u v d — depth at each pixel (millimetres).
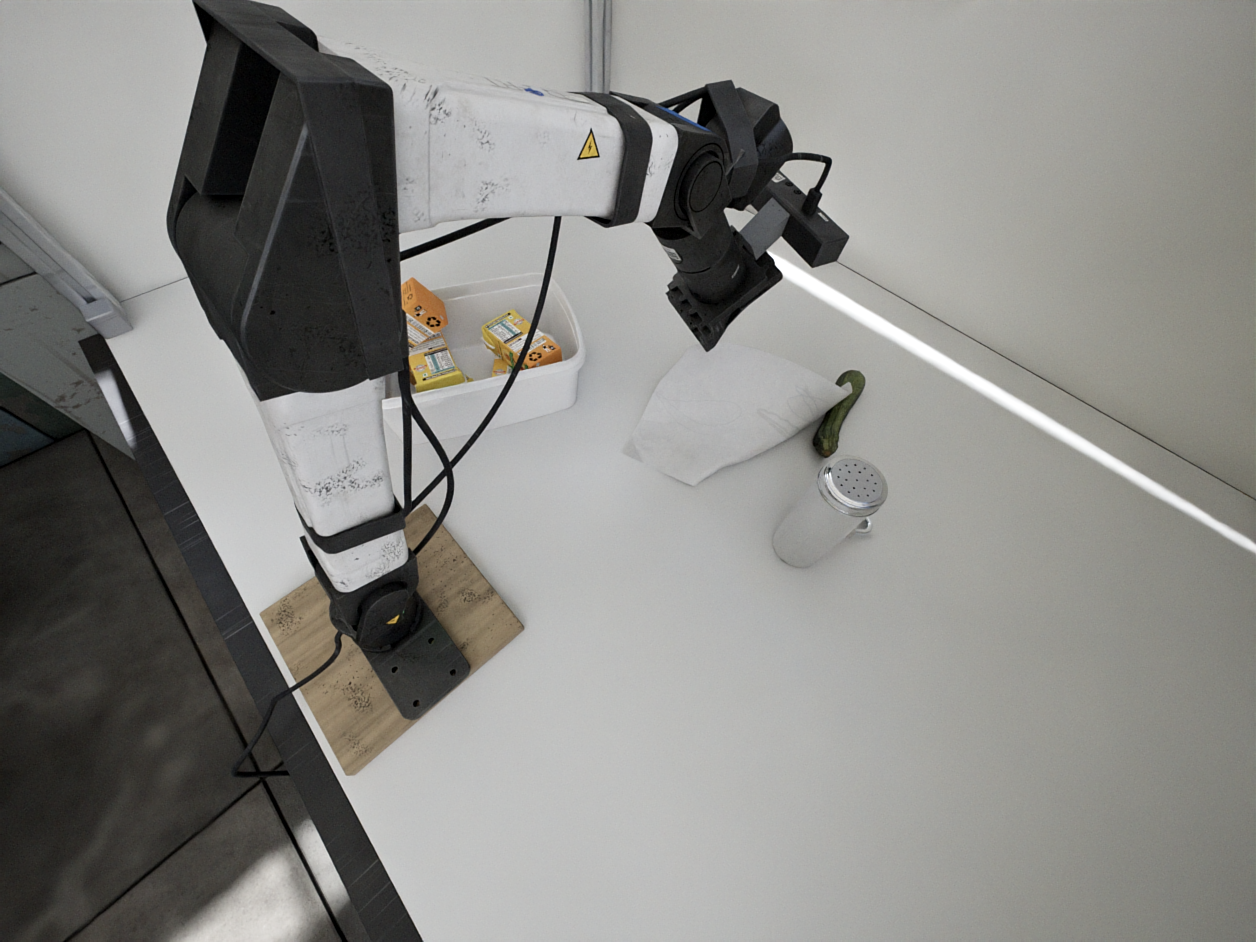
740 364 607
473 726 461
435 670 461
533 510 587
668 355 741
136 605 1245
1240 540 613
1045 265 672
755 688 491
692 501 605
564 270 840
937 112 665
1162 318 616
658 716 473
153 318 730
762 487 621
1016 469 656
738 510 601
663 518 590
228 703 1137
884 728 477
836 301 831
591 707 474
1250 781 467
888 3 639
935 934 396
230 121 183
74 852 981
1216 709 502
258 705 464
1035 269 683
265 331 183
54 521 1356
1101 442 689
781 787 446
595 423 663
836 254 421
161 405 644
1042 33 556
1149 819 447
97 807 1021
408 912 389
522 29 890
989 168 658
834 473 447
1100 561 587
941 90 649
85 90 593
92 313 680
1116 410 706
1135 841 437
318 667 466
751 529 588
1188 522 624
